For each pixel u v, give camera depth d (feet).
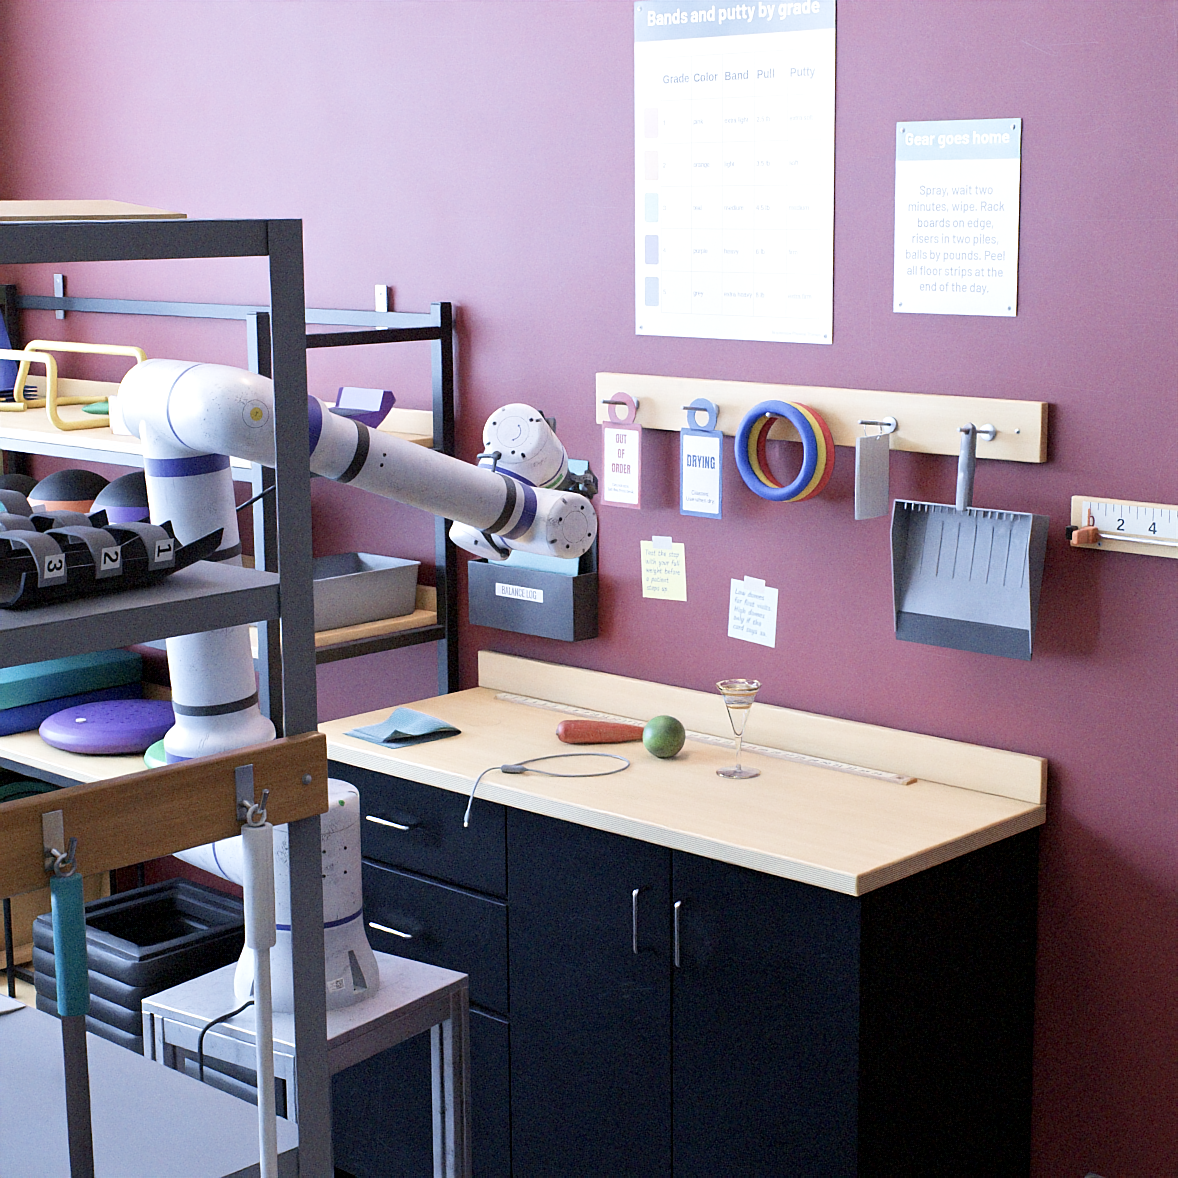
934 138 10.811
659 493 12.386
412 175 13.444
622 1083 11.058
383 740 12.072
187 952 14.337
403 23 13.321
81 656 15.746
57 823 5.401
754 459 11.620
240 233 5.707
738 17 11.547
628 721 12.493
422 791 11.827
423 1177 12.256
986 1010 10.717
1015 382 10.685
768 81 11.467
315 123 14.002
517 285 12.945
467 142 13.076
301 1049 6.164
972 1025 10.638
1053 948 10.965
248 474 12.489
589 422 12.689
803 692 11.856
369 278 13.841
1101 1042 10.843
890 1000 10.089
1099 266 10.288
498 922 11.543
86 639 5.500
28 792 16.071
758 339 11.739
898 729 11.449
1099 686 10.585
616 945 10.957
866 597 11.480
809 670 11.807
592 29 12.275
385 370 13.851
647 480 12.436
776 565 11.869
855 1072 9.999
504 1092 11.688
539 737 12.223
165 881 15.657
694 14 11.748
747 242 11.704
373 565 13.868
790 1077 10.275
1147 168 10.053
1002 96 10.526
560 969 11.262
